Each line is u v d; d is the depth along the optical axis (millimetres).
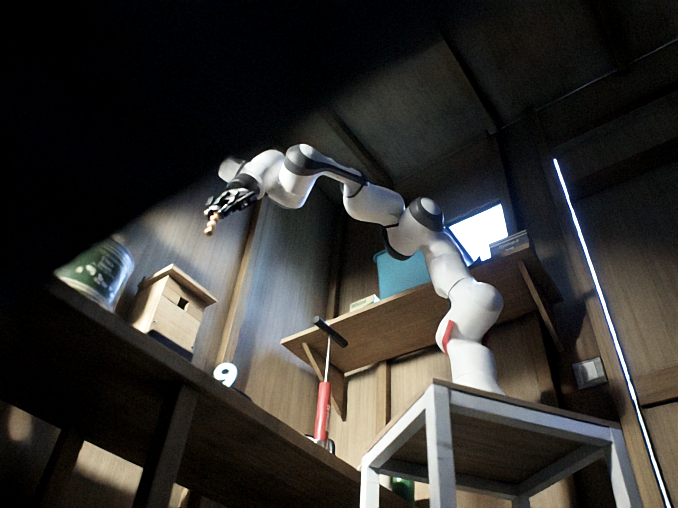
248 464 1320
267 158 1427
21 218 204
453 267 1487
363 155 2651
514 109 2512
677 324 1537
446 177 2615
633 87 2201
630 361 1560
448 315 1444
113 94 162
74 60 154
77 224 204
